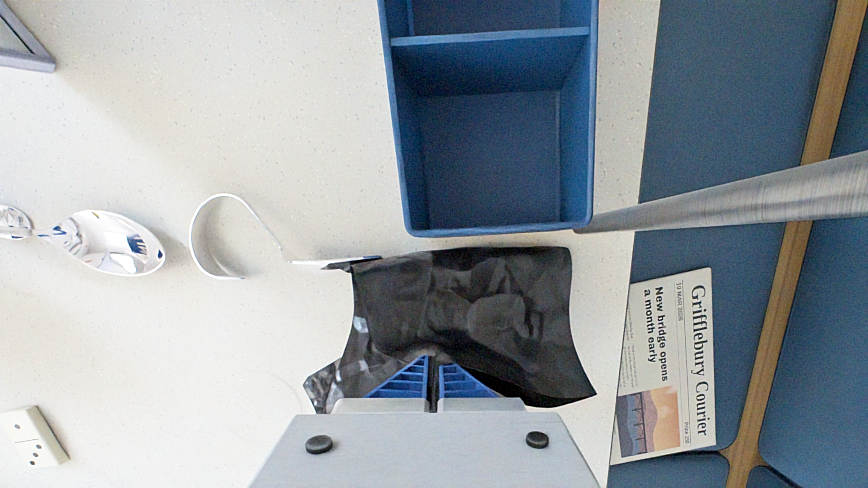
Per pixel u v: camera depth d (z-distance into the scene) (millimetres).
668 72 460
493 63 180
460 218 239
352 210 240
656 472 647
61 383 273
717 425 619
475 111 220
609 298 261
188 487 303
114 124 222
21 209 236
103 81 215
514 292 241
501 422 107
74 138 224
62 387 274
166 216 239
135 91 217
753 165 495
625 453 622
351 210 240
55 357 266
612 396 285
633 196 241
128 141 225
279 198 237
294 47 212
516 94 218
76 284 251
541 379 237
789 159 497
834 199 55
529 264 235
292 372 274
